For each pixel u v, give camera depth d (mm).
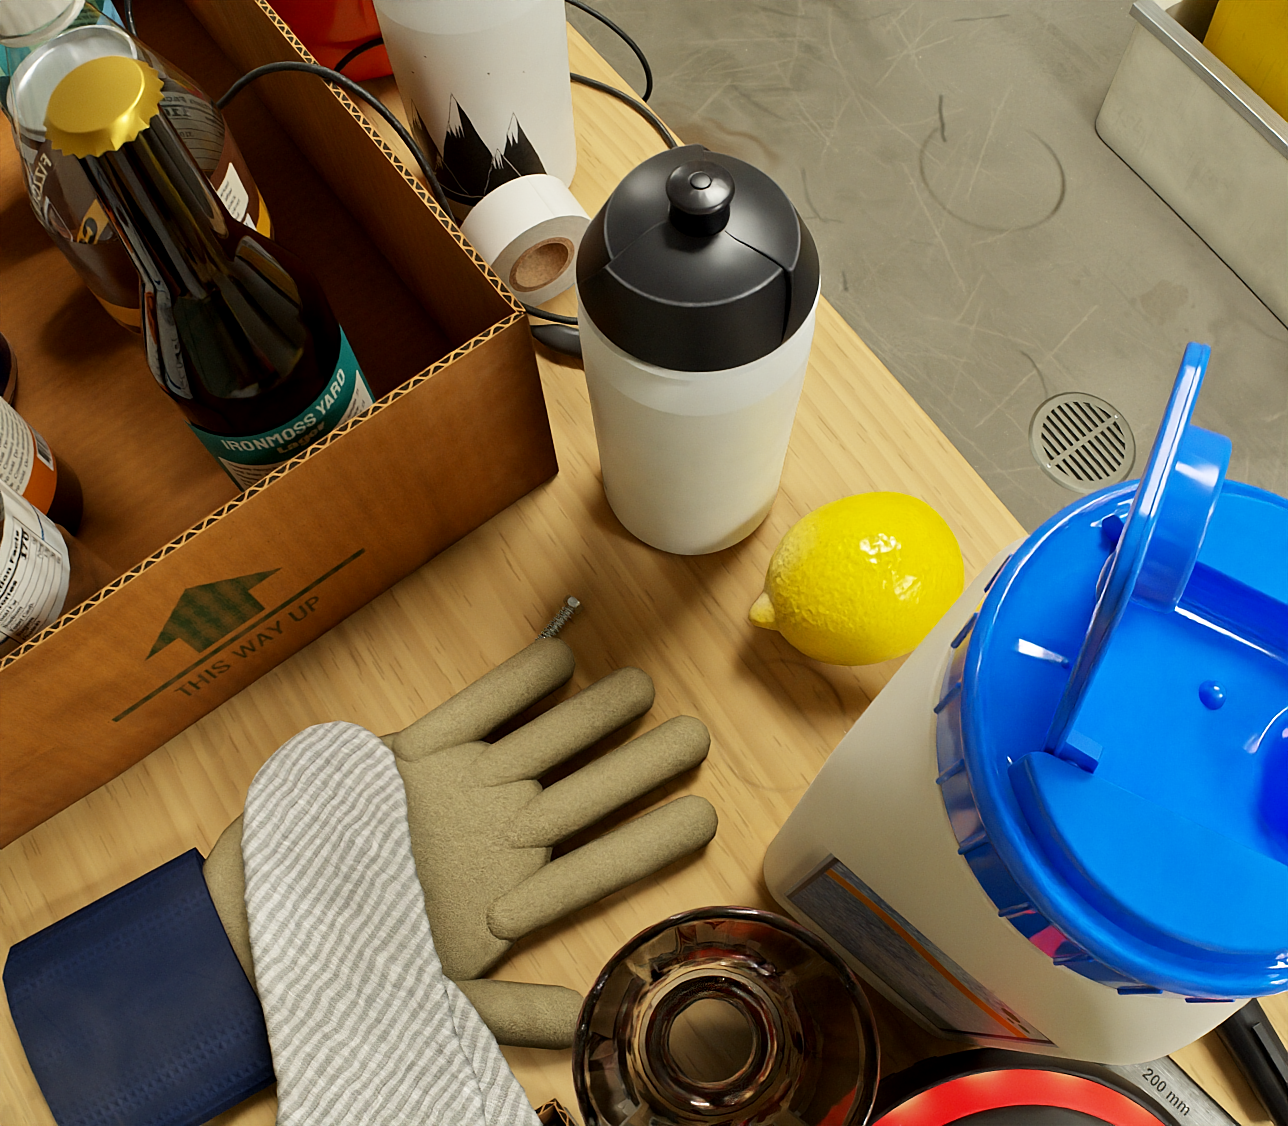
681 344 316
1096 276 1565
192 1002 382
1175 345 1526
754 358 323
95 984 384
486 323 410
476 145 460
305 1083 364
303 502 366
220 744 440
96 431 484
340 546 405
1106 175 1628
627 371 340
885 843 233
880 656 413
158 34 567
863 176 1626
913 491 473
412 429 375
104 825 429
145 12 574
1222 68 1386
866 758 236
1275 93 1373
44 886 421
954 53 1712
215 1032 380
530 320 504
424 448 390
